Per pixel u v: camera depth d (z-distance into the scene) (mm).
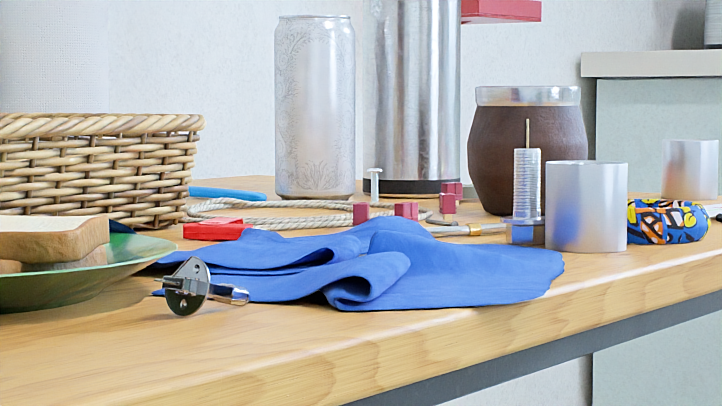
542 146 957
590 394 2215
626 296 684
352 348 500
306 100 1089
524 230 796
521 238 797
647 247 788
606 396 2145
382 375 516
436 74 1139
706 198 1128
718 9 2234
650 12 2329
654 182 2074
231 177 1439
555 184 766
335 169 1098
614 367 2134
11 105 1091
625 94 2092
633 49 2282
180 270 551
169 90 1407
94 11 1115
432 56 1136
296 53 1089
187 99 1429
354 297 555
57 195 794
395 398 602
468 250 663
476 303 570
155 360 457
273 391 465
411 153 1140
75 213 811
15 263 555
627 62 2060
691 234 806
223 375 444
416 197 1144
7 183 758
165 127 859
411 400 612
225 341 491
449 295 587
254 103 1515
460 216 985
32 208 785
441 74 1142
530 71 2007
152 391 419
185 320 537
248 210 1037
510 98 963
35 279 527
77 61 1102
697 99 2025
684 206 850
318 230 886
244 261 667
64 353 469
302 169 1095
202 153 1451
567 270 686
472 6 1595
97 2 1118
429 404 624
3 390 411
